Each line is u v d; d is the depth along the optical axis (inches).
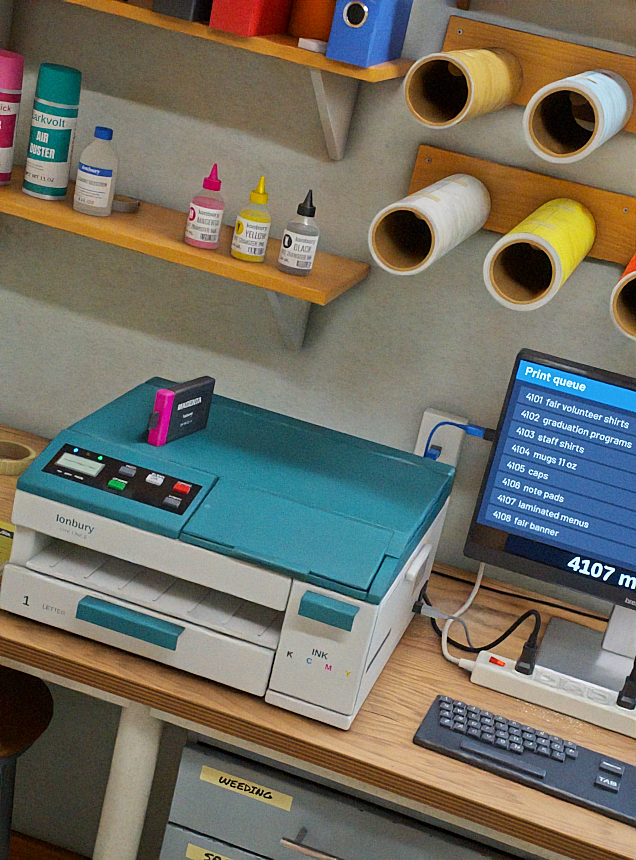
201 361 97.35
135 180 95.06
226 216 94.02
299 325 92.63
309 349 94.98
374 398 94.68
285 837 78.21
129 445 78.60
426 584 87.67
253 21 79.61
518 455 84.65
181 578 78.38
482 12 86.20
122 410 83.32
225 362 96.89
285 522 74.63
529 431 84.07
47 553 77.86
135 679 74.71
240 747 78.29
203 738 78.78
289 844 76.23
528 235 72.84
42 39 94.16
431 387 93.39
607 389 82.14
